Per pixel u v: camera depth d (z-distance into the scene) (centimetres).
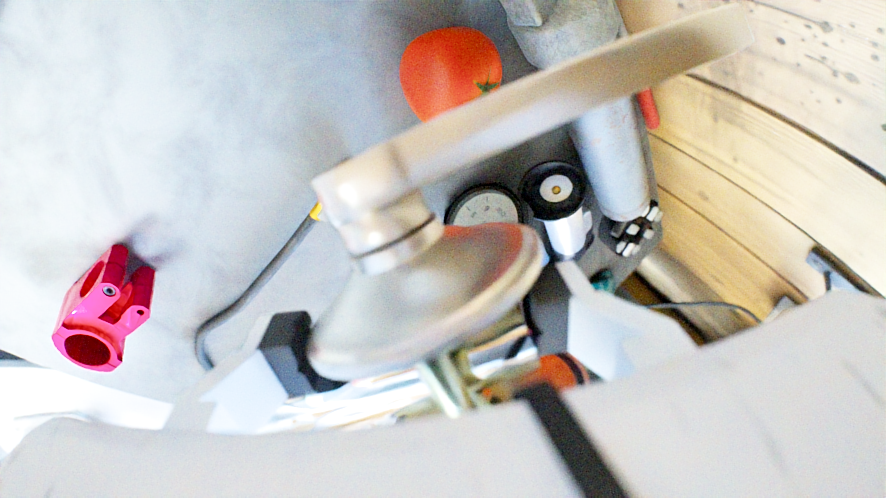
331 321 8.4
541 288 8.5
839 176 19.4
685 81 30.5
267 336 8.6
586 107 7.1
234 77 17.9
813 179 22.7
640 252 58.8
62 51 11.9
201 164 19.6
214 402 6.5
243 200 22.3
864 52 11.6
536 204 31.9
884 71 11.0
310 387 8.9
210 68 16.9
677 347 5.8
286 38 18.0
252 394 7.9
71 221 16.5
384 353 6.5
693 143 37.3
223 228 22.7
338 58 20.1
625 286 120.9
